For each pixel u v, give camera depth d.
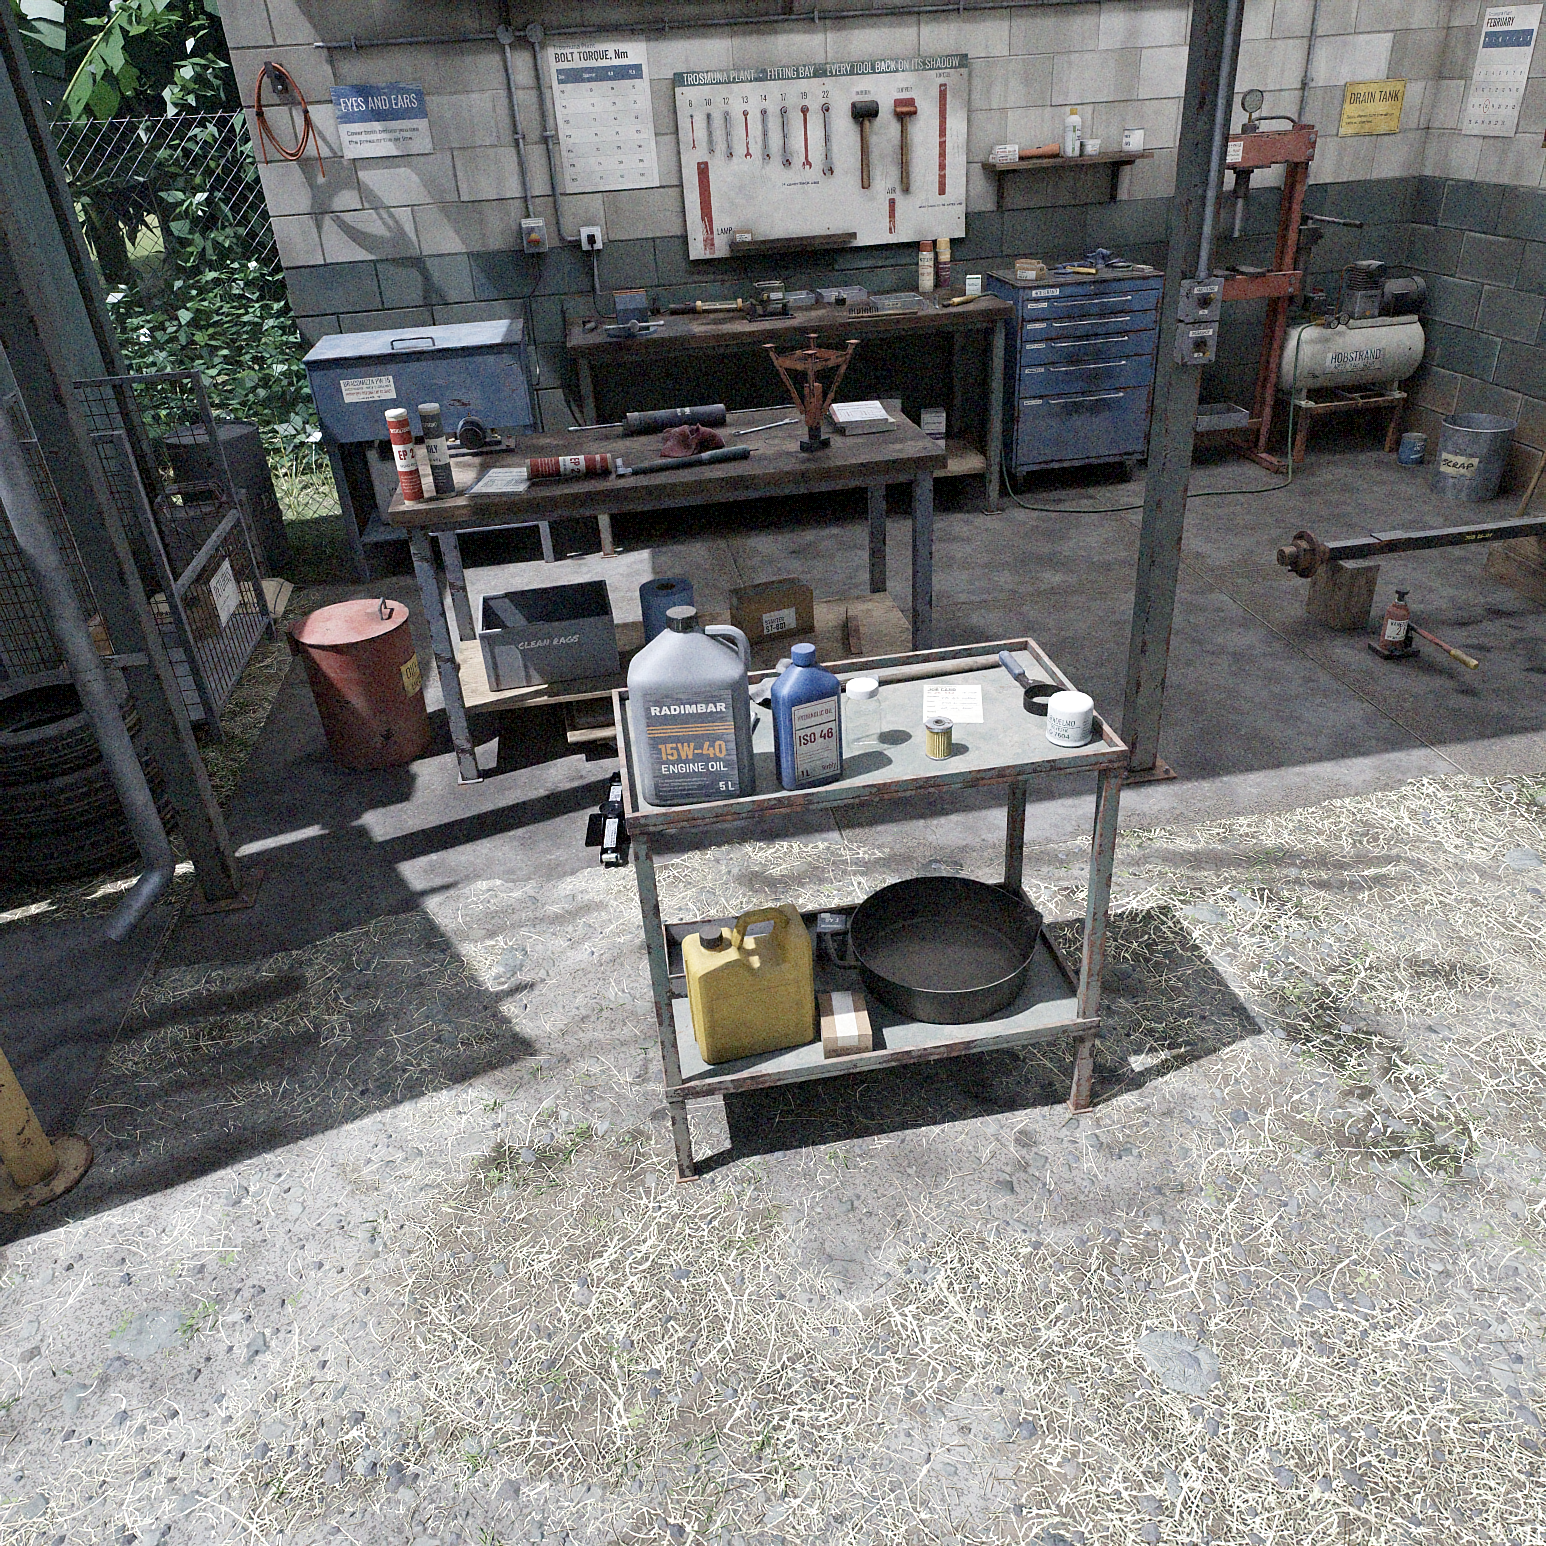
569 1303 2.054
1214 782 3.371
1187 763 3.469
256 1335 2.035
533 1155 2.339
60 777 3.169
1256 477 5.697
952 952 2.455
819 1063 2.178
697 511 5.735
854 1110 2.396
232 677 4.144
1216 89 2.572
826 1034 2.188
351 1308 2.065
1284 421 6.188
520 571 5.162
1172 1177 2.210
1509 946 2.709
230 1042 2.676
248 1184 2.321
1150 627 3.198
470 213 5.103
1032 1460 1.780
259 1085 2.553
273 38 4.695
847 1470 1.783
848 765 1.994
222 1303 2.093
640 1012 2.684
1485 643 4.031
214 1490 1.811
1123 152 5.294
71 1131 2.462
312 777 3.693
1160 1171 2.221
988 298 5.174
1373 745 3.497
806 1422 1.849
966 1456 1.790
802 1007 2.201
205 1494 1.806
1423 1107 2.319
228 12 4.627
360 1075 2.562
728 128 5.056
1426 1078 2.383
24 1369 2.004
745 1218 2.185
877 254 5.454
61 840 3.211
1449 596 4.380
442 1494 1.786
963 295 5.273
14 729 3.410
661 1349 1.970
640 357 4.877
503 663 3.599
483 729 3.906
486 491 3.219
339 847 3.339
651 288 5.370
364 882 3.183
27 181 4.537
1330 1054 2.454
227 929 3.036
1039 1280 2.040
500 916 3.016
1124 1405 1.844
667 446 3.456
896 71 5.073
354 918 3.046
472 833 3.362
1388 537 4.123
